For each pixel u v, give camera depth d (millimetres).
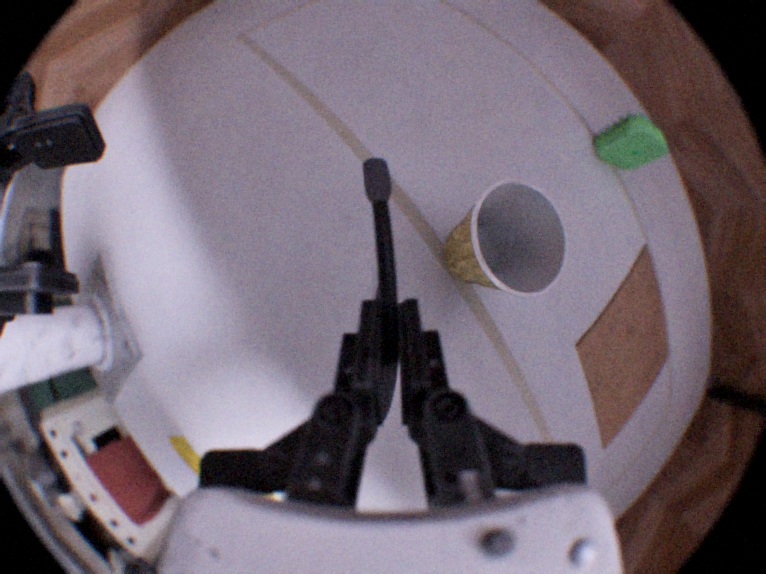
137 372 239
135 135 228
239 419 238
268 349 234
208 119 227
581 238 227
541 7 207
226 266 233
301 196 230
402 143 227
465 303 231
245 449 55
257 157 229
